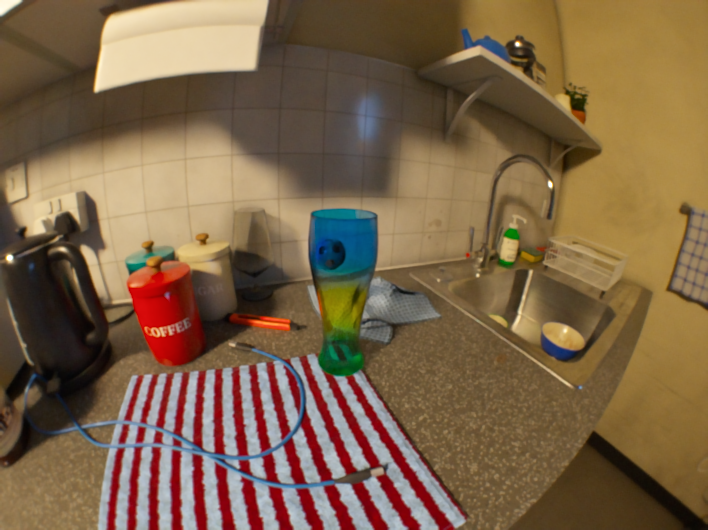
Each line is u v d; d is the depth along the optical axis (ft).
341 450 0.731
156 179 1.328
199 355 1.105
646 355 2.049
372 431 0.811
